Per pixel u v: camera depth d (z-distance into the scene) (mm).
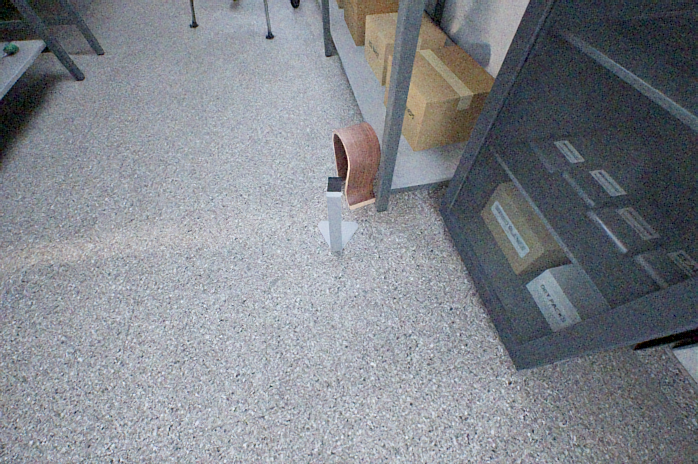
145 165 1202
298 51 1785
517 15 1181
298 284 903
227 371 761
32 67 1653
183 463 653
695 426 681
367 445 674
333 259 954
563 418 706
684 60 406
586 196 627
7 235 1000
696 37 439
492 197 883
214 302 868
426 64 1019
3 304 860
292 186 1140
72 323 830
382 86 1305
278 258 955
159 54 1751
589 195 626
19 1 1272
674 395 713
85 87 1537
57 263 939
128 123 1363
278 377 754
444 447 673
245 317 843
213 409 712
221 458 658
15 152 1242
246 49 1796
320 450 668
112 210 1065
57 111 1413
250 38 1884
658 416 710
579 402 726
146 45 1818
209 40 1863
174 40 1860
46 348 791
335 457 661
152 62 1695
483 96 935
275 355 784
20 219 1039
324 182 1153
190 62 1698
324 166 1205
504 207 835
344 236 1000
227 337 810
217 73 1629
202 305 862
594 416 709
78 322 831
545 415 710
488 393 736
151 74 1618
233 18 2065
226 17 2074
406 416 707
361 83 1318
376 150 896
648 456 666
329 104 1462
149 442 674
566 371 766
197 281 906
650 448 674
